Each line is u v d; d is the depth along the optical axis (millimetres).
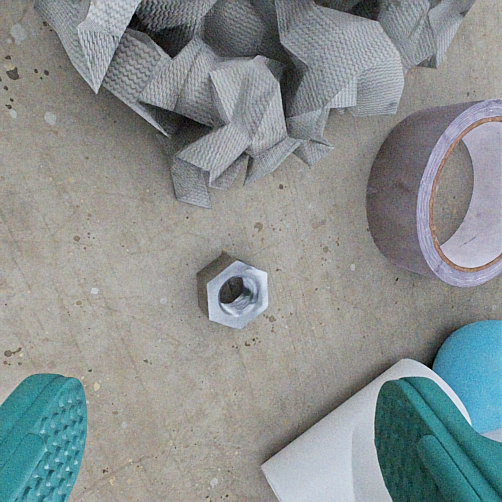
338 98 146
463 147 240
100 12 99
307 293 217
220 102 131
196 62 127
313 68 146
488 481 63
